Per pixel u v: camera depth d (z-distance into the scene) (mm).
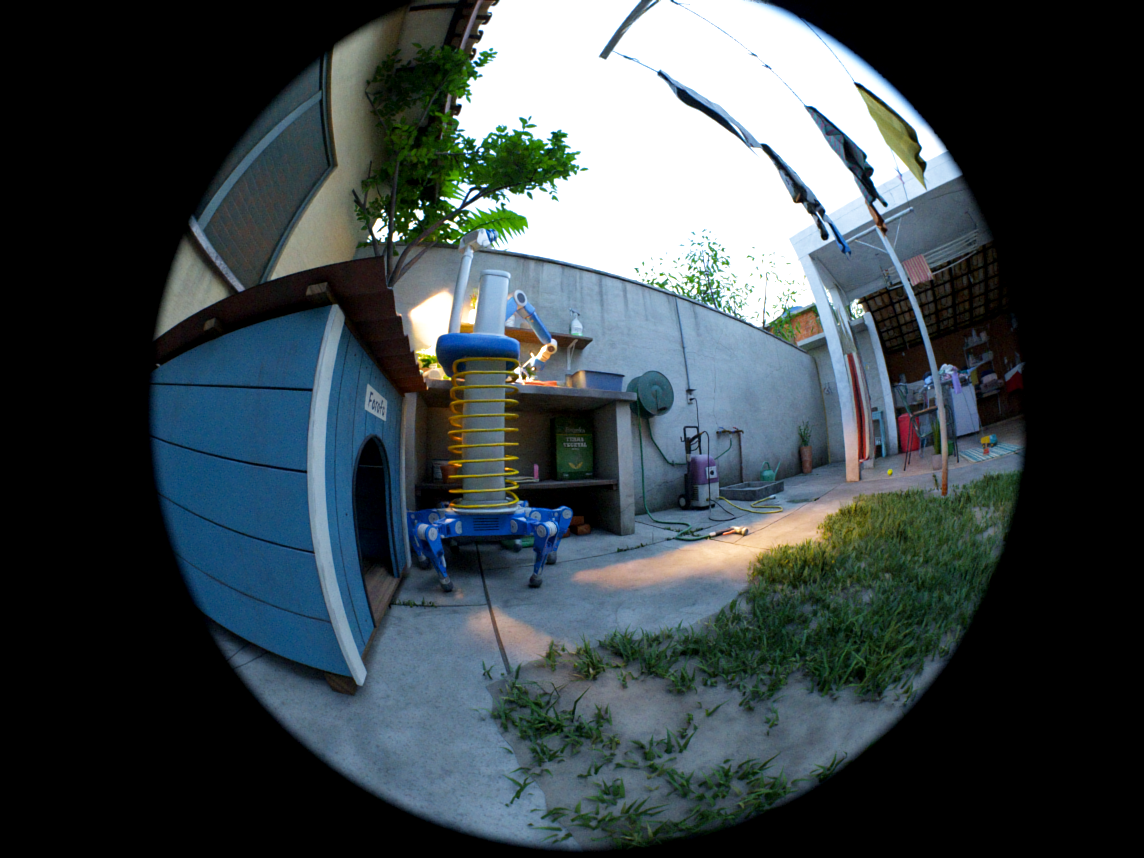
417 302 1739
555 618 654
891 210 1139
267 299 230
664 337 2636
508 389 1410
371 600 473
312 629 189
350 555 361
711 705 262
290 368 262
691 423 2581
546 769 143
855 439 1915
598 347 2298
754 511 1703
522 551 1295
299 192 605
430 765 107
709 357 2875
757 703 229
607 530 1713
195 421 127
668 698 307
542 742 203
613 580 927
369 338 491
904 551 422
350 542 374
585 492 2028
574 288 2312
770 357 3524
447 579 752
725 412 2830
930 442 2646
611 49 411
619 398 1675
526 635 556
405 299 1701
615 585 880
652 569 1004
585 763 169
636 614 660
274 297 238
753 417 3056
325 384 304
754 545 1074
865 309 3365
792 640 348
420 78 668
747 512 1761
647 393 2146
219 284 285
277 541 204
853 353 1935
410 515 935
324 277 281
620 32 326
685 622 579
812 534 994
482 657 438
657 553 1197
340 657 197
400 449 872
